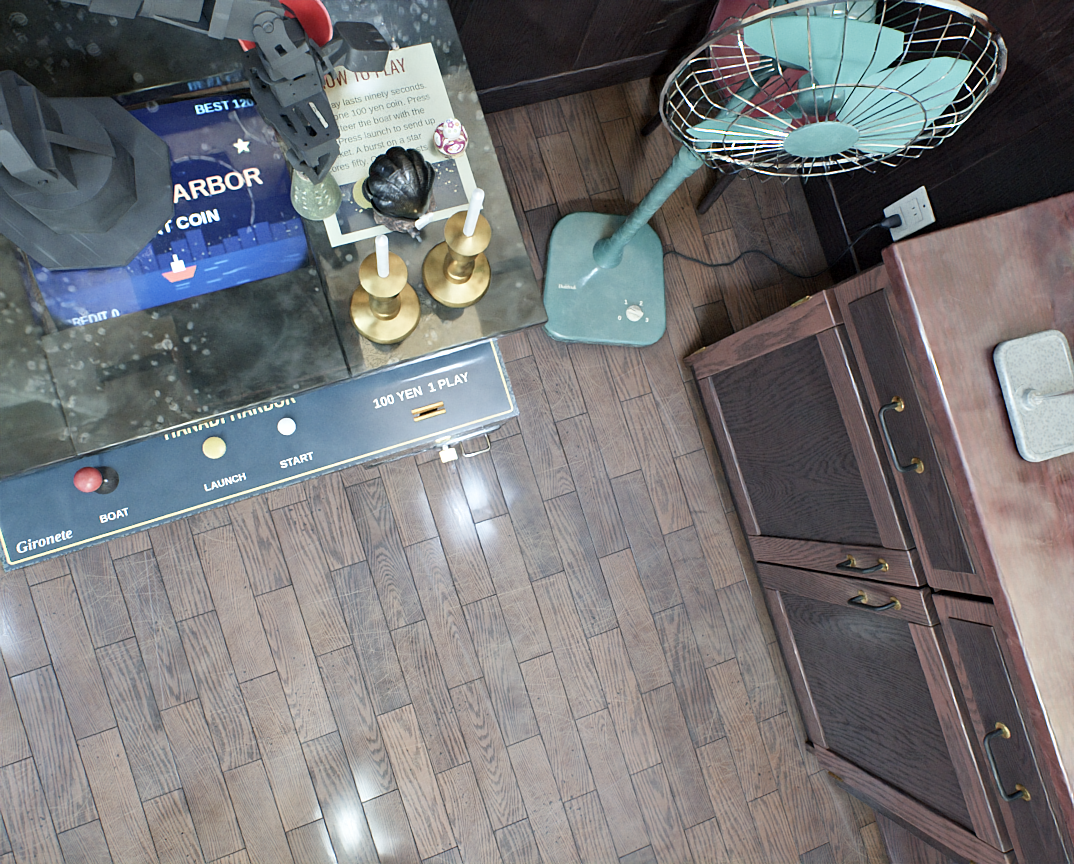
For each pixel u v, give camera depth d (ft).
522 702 5.287
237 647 4.988
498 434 5.386
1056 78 3.779
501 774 5.229
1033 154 4.024
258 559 5.049
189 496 3.322
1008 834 3.656
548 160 5.589
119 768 4.817
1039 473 3.113
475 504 5.324
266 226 3.309
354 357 3.213
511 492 5.374
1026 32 3.865
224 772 4.923
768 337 4.289
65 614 4.823
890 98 2.695
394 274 2.717
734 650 5.582
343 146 3.264
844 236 5.624
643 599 5.487
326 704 5.061
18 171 2.530
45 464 2.980
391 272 2.713
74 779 4.768
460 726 5.203
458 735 5.196
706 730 5.503
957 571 3.345
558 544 5.407
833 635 4.642
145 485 3.294
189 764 4.889
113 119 3.061
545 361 5.481
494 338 3.366
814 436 4.185
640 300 5.482
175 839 4.845
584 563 5.430
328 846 5.002
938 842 4.543
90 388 3.024
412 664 5.176
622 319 5.449
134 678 4.868
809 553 4.576
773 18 2.320
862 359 3.552
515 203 5.523
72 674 4.807
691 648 5.525
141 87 3.137
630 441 5.551
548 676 5.331
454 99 3.365
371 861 5.042
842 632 4.527
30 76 3.065
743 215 5.831
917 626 3.761
